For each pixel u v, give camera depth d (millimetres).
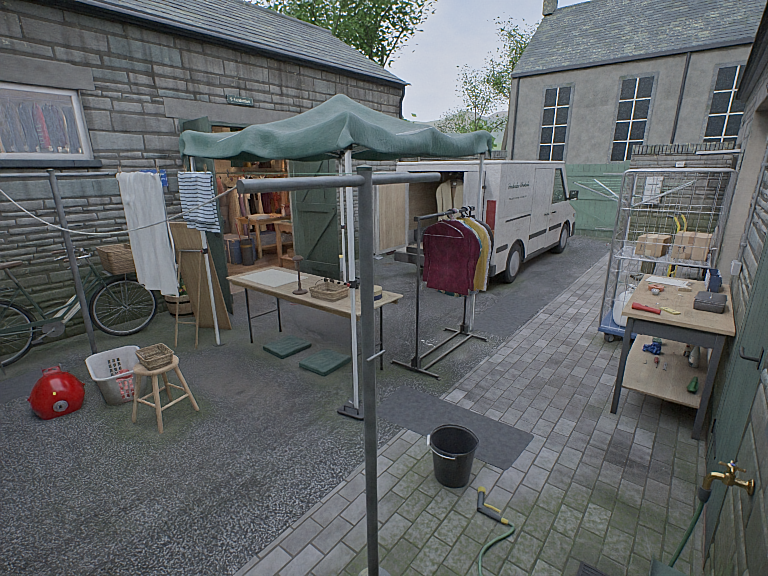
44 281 4226
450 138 3438
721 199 8489
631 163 9307
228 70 5369
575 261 7742
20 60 3792
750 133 5001
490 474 2436
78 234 4388
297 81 6252
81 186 4329
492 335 4420
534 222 6665
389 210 5896
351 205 2626
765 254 2054
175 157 5037
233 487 2359
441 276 3891
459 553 1944
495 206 5390
